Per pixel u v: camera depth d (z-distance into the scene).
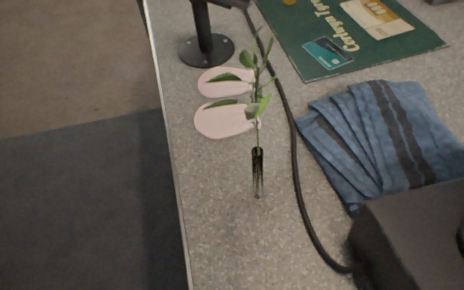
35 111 1.949
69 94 2.027
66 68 2.188
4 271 1.377
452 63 0.560
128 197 1.544
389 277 0.306
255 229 0.398
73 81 2.103
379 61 0.572
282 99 0.532
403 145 0.424
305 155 0.463
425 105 0.478
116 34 2.409
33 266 1.379
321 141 0.456
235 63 0.604
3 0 2.751
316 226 0.396
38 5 2.694
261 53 0.618
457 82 0.532
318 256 0.374
